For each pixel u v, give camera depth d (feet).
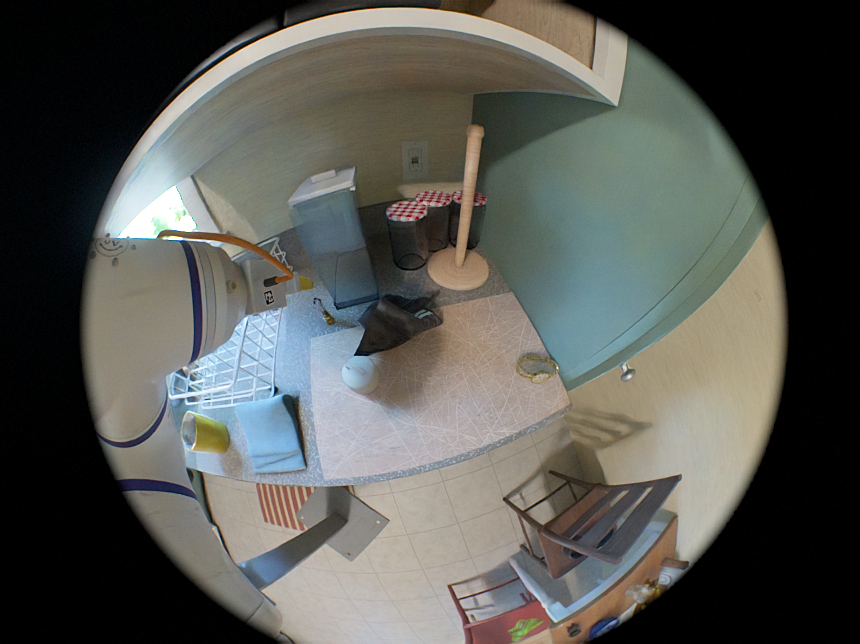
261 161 0.795
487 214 1.455
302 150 0.905
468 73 0.360
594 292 0.734
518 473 3.014
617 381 2.165
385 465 0.826
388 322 0.997
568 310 0.938
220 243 1.065
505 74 0.301
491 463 3.165
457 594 1.389
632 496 0.861
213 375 0.974
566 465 2.980
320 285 1.457
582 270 0.771
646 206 0.338
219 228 0.991
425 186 1.563
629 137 0.234
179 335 0.170
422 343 1.194
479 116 0.931
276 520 2.014
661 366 1.380
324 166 1.105
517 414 0.970
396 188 1.507
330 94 0.479
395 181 1.444
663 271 0.364
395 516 2.563
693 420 0.758
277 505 2.253
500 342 1.204
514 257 1.307
